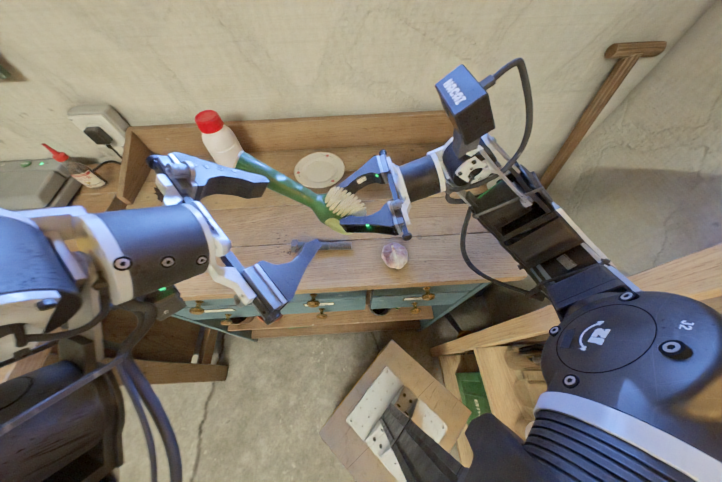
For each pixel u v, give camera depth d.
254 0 0.429
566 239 0.293
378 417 0.706
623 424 0.120
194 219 0.161
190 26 0.457
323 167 0.644
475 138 0.249
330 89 0.572
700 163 0.503
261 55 0.505
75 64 0.497
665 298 0.151
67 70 0.505
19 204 0.564
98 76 0.518
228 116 0.616
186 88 0.553
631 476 0.109
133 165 0.605
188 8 0.435
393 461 0.655
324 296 0.616
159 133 0.618
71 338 0.136
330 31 0.475
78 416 0.123
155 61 0.504
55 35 0.455
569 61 0.548
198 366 0.986
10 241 0.104
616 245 0.670
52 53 0.479
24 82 0.522
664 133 0.557
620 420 0.122
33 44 0.465
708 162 0.492
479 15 0.466
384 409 0.715
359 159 0.665
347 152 0.681
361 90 0.578
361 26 0.473
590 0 0.456
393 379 0.754
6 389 0.115
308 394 1.146
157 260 0.139
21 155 0.678
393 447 0.427
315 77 0.547
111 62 0.497
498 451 0.158
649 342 0.136
